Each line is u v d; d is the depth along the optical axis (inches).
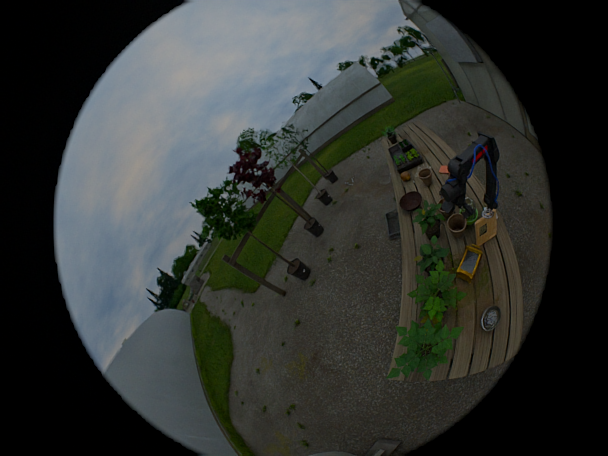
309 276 99.04
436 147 37.47
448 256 20.92
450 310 14.99
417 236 29.71
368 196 105.27
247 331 104.78
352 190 127.44
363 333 49.24
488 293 9.91
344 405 28.25
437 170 33.40
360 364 39.81
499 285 8.34
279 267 136.96
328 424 22.56
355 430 15.42
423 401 12.38
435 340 10.05
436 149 37.11
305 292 91.44
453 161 12.74
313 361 53.45
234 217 72.23
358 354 43.70
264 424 30.18
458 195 14.00
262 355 75.41
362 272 70.87
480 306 10.22
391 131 57.01
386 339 40.81
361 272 71.33
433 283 15.89
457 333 8.00
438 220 24.03
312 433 20.05
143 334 116.27
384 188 96.40
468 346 7.87
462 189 13.35
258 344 85.48
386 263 63.47
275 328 86.71
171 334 157.83
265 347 79.37
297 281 104.72
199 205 63.28
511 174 18.37
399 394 20.73
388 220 77.50
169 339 137.31
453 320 13.40
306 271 98.74
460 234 19.29
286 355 65.23
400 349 17.51
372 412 20.02
